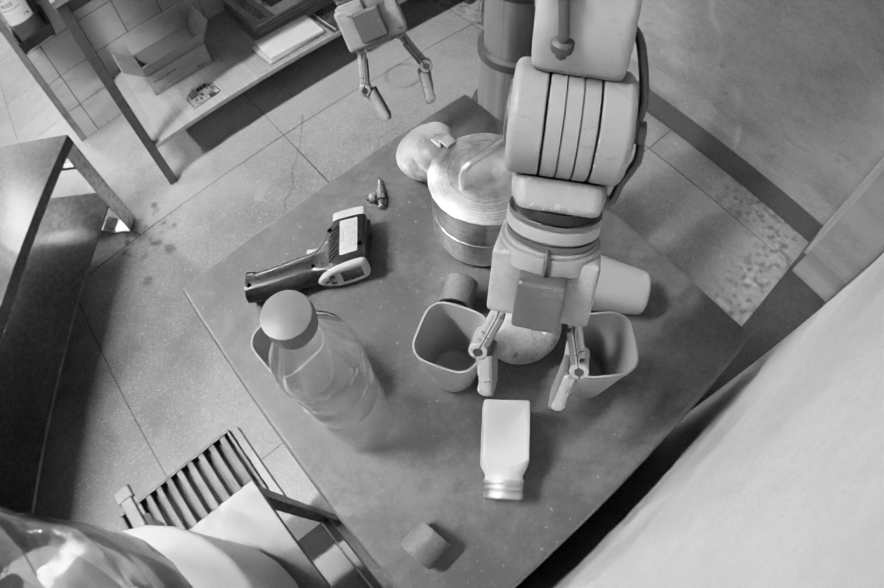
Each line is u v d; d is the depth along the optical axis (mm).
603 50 272
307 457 558
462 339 575
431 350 572
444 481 543
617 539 504
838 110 1259
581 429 562
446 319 547
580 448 553
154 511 915
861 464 183
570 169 313
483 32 937
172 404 1453
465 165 545
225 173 1819
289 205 1743
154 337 1548
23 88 2166
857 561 134
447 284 608
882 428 190
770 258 1596
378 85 1979
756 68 1400
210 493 931
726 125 1626
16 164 1323
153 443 1402
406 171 684
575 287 357
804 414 309
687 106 1711
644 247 657
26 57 1550
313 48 1833
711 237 1637
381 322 625
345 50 2085
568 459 548
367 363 603
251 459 964
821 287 1504
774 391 442
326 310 634
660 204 1697
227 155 1858
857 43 1097
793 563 170
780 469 269
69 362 1518
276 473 1363
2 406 1286
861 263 1326
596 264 349
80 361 1519
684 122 1768
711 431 566
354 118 1906
